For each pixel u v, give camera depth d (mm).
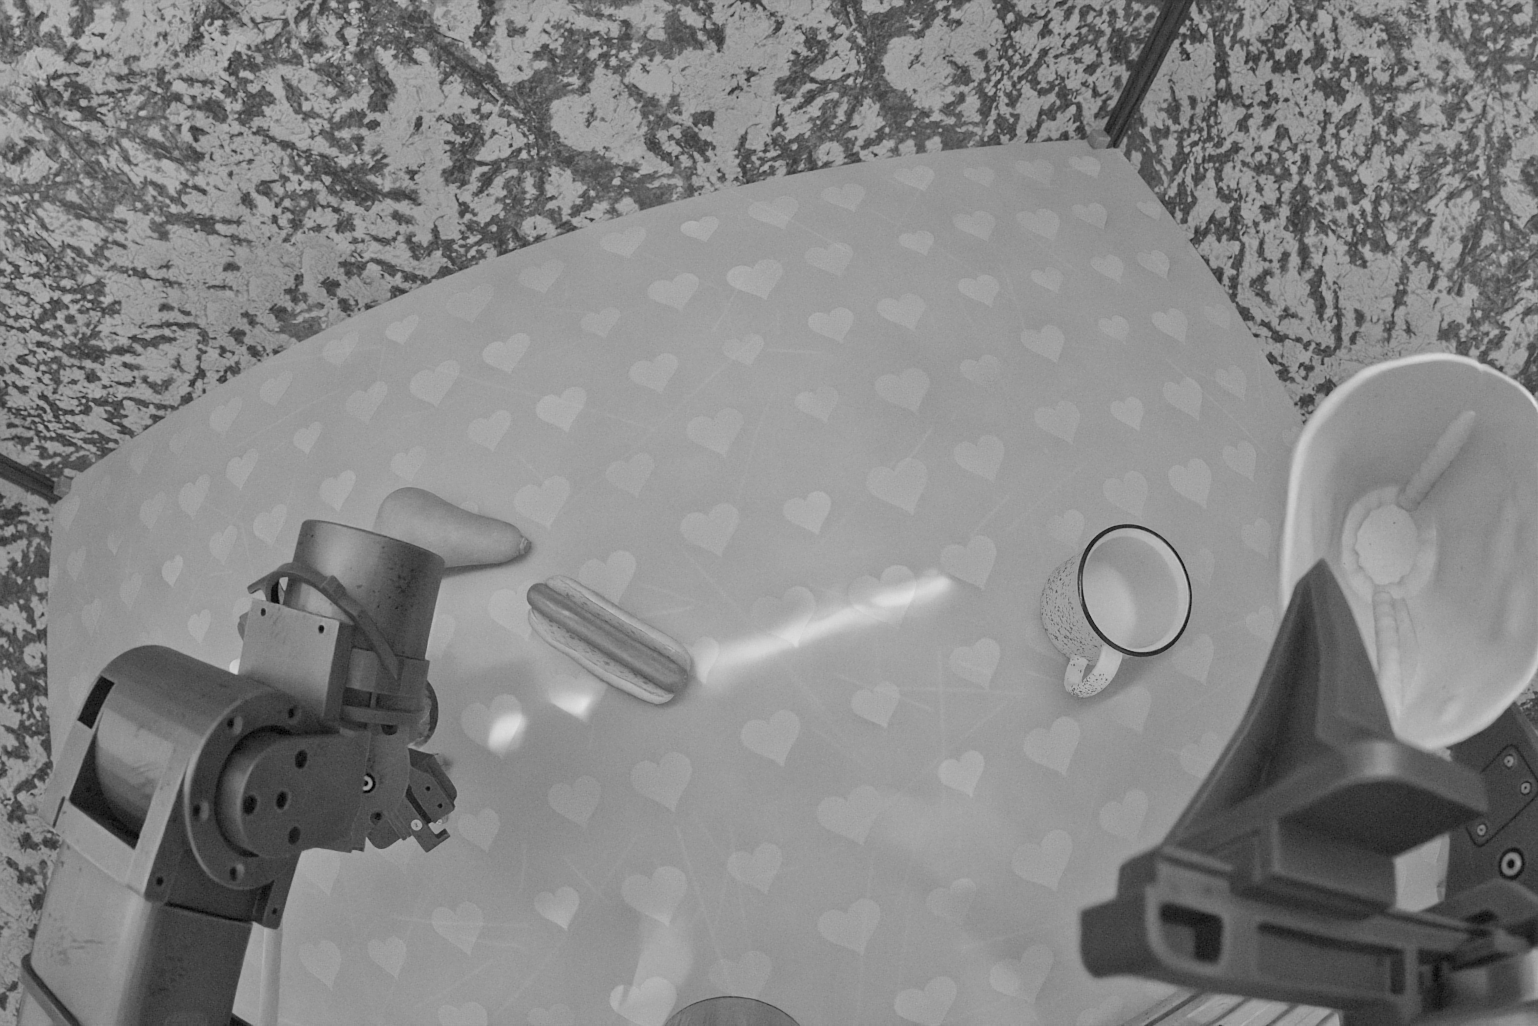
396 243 473
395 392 501
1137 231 590
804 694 444
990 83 525
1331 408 119
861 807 423
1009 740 439
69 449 427
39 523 422
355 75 312
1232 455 516
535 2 326
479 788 413
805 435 500
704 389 508
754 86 467
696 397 506
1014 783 430
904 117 548
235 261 392
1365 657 91
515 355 513
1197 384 536
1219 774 104
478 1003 365
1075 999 383
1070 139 628
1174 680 455
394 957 369
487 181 459
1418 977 67
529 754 423
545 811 412
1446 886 98
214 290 403
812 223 565
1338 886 60
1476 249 285
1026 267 562
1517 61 178
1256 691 114
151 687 118
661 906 397
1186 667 458
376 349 513
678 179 543
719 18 392
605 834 410
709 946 391
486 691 434
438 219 472
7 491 374
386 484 476
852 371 518
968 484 494
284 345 507
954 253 562
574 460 487
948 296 546
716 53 423
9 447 362
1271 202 466
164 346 415
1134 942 65
